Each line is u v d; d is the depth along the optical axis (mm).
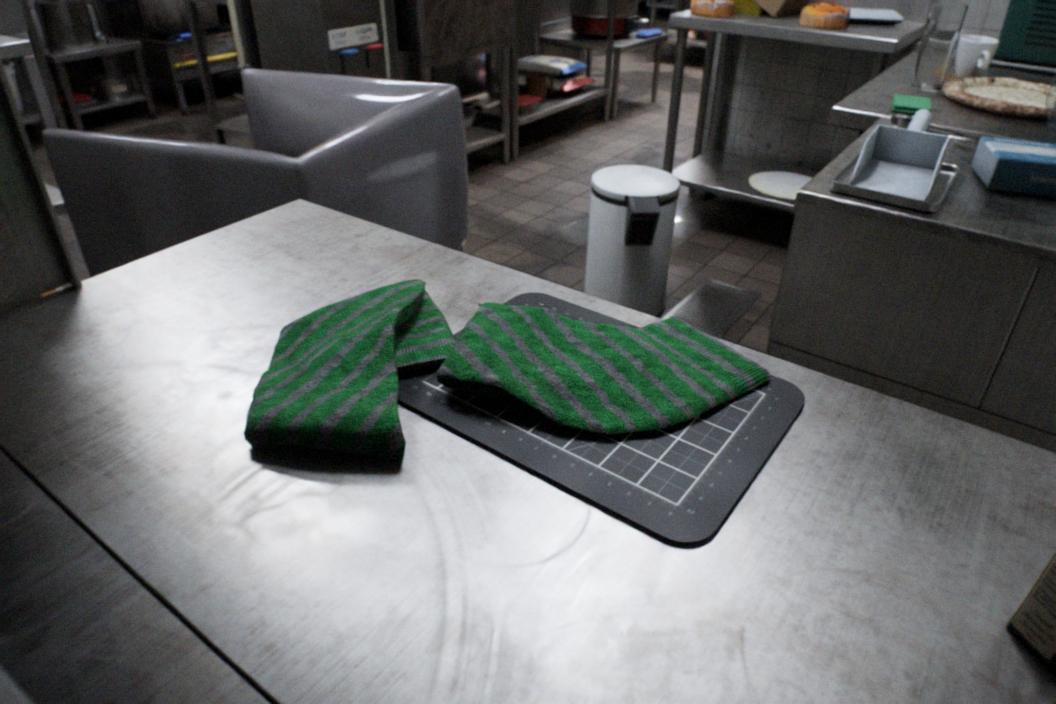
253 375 487
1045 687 293
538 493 393
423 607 330
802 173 2746
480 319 501
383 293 534
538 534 368
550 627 321
